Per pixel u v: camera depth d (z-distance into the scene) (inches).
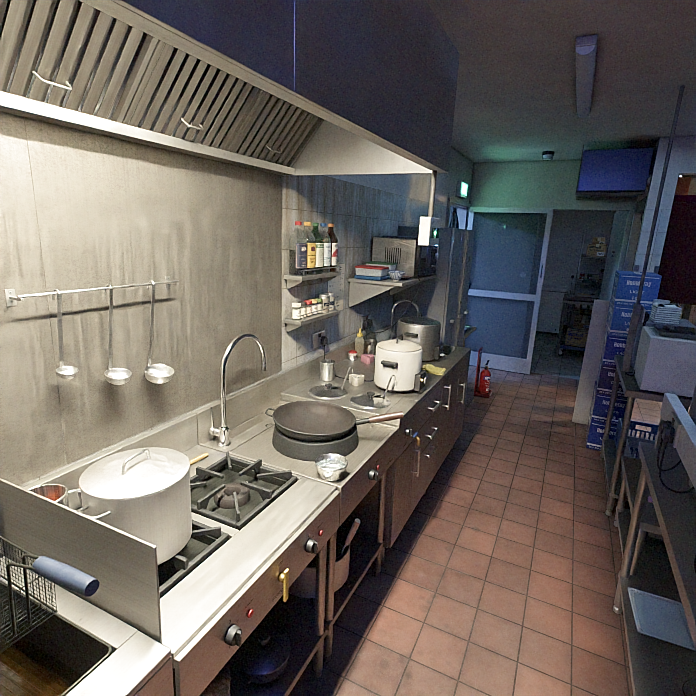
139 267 61.79
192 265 70.22
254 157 75.36
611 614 85.76
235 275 79.43
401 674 72.25
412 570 94.25
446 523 109.98
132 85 50.99
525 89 113.29
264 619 71.60
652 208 164.26
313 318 97.41
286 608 74.53
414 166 75.80
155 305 65.03
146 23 23.51
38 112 45.43
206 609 43.31
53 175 50.42
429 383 106.44
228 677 51.97
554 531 108.92
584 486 129.40
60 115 47.27
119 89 51.20
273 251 88.36
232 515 60.04
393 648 76.61
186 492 48.47
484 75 104.54
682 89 107.37
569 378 229.52
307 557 57.98
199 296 72.45
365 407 89.80
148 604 38.23
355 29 40.71
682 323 123.83
